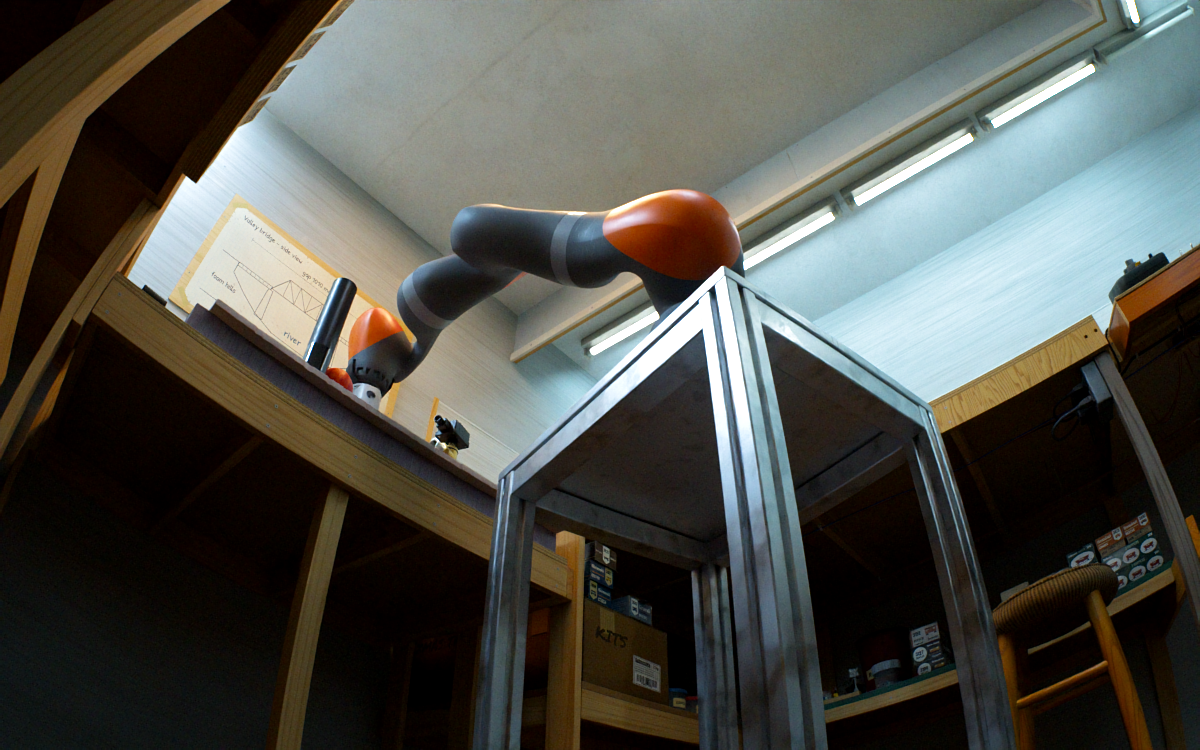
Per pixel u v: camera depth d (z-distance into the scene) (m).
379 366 1.401
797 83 2.106
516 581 0.784
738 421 0.528
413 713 1.430
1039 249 2.233
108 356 0.916
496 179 2.423
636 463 0.859
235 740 1.160
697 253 0.998
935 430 0.762
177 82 0.822
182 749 1.041
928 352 2.395
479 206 1.240
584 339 2.994
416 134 2.279
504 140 2.304
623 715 1.226
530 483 0.828
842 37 1.965
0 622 0.828
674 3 1.924
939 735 1.561
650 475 0.879
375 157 2.343
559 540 1.434
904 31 1.919
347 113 2.204
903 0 1.837
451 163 2.371
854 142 2.057
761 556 0.441
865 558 1.732
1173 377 1.275
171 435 1.069
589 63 2.089
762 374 0.568
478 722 0.660
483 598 1.424
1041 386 1.297
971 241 2.506
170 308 1.554
